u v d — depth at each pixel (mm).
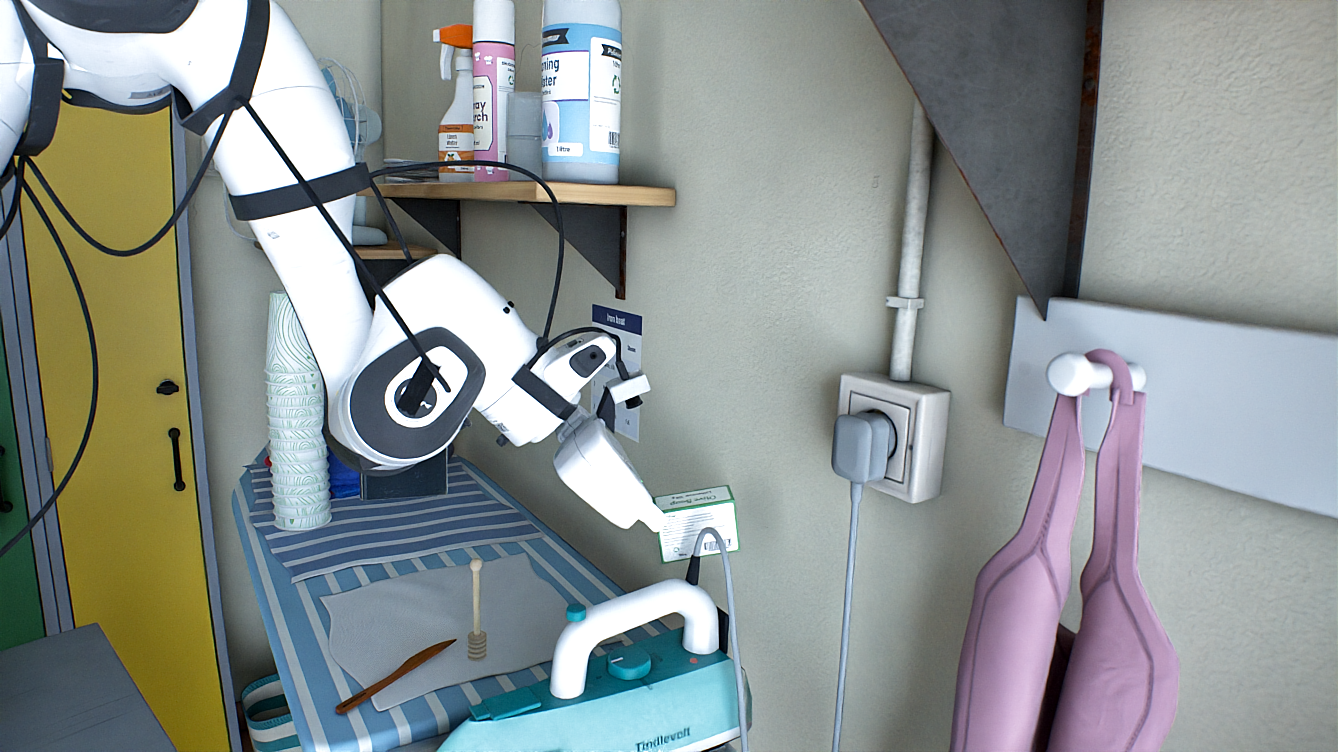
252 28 590
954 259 571
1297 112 382
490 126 1047
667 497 760
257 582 965
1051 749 472
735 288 789
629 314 970
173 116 1306
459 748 610
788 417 736
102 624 1375
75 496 1320
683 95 840
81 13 523
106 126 1253
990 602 495
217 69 591
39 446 1277
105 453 1337
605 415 717
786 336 730
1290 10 383
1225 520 424
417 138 1661
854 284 654
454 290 653
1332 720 393
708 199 816
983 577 504
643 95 907
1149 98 443
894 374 605
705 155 815
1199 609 438
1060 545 457
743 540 810
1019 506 541
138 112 670
